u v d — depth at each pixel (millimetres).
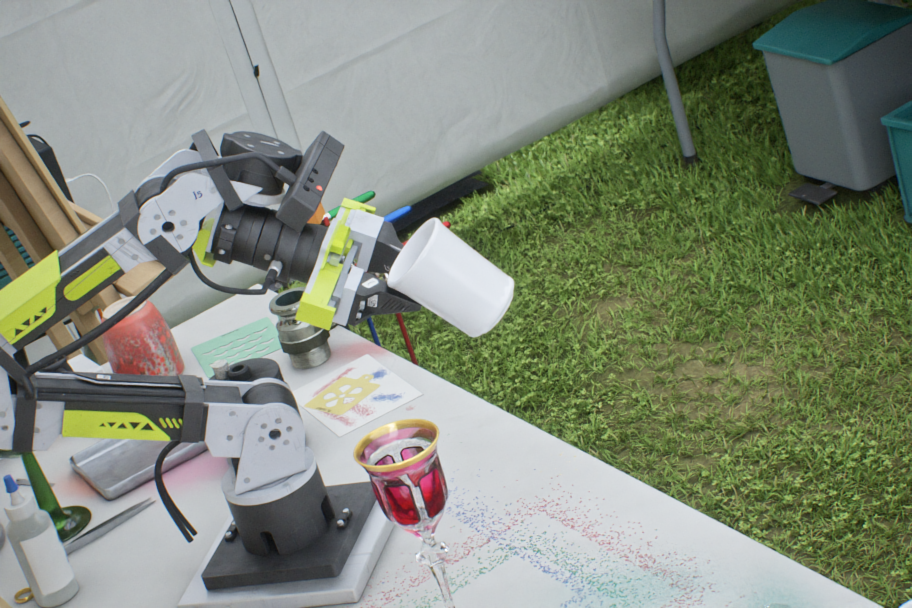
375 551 2215
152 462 2533
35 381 2133
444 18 4633
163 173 2128
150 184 2108
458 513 2255
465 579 2147
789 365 3878
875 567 3309
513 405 4024
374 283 2089
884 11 4297
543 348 4186
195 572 2300
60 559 2309
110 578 2339
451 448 2374
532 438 2344
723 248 4346
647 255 4370
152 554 2357
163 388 2189
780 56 4319
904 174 4158
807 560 3370
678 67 5189
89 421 2137
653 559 2088
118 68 4295
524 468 2296
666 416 3830
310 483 2211
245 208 2111
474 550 2187
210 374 2692
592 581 2084
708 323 4089
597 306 4281
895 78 4276
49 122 4247
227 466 2479
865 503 3458
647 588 2050
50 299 2083
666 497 2173
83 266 2079
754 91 4901
